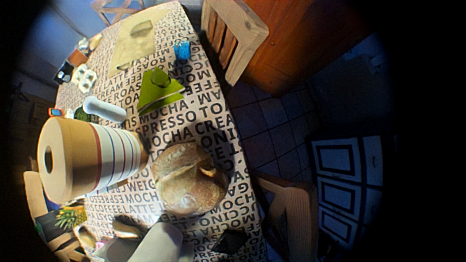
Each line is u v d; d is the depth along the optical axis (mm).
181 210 188
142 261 105
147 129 311
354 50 560
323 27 265
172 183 194
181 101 325
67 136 81
